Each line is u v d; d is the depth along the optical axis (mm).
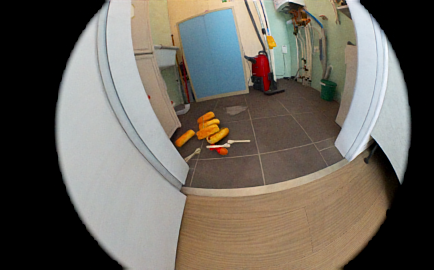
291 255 93
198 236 197
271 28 1191
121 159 121
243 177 383
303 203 233
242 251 147
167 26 804
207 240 186
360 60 104
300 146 443
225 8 593
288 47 1378
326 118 561
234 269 88
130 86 175
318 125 527
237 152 499
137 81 199
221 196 326
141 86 223
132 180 134
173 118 677
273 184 328
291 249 112
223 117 814
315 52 819
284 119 650
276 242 152
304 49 964
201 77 1100
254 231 203
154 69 459
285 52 1424
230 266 99
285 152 438
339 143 333
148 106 255
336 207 154
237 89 1191
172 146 365
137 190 137
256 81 1167
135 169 153
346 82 323
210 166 454
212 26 736
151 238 91
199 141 619
